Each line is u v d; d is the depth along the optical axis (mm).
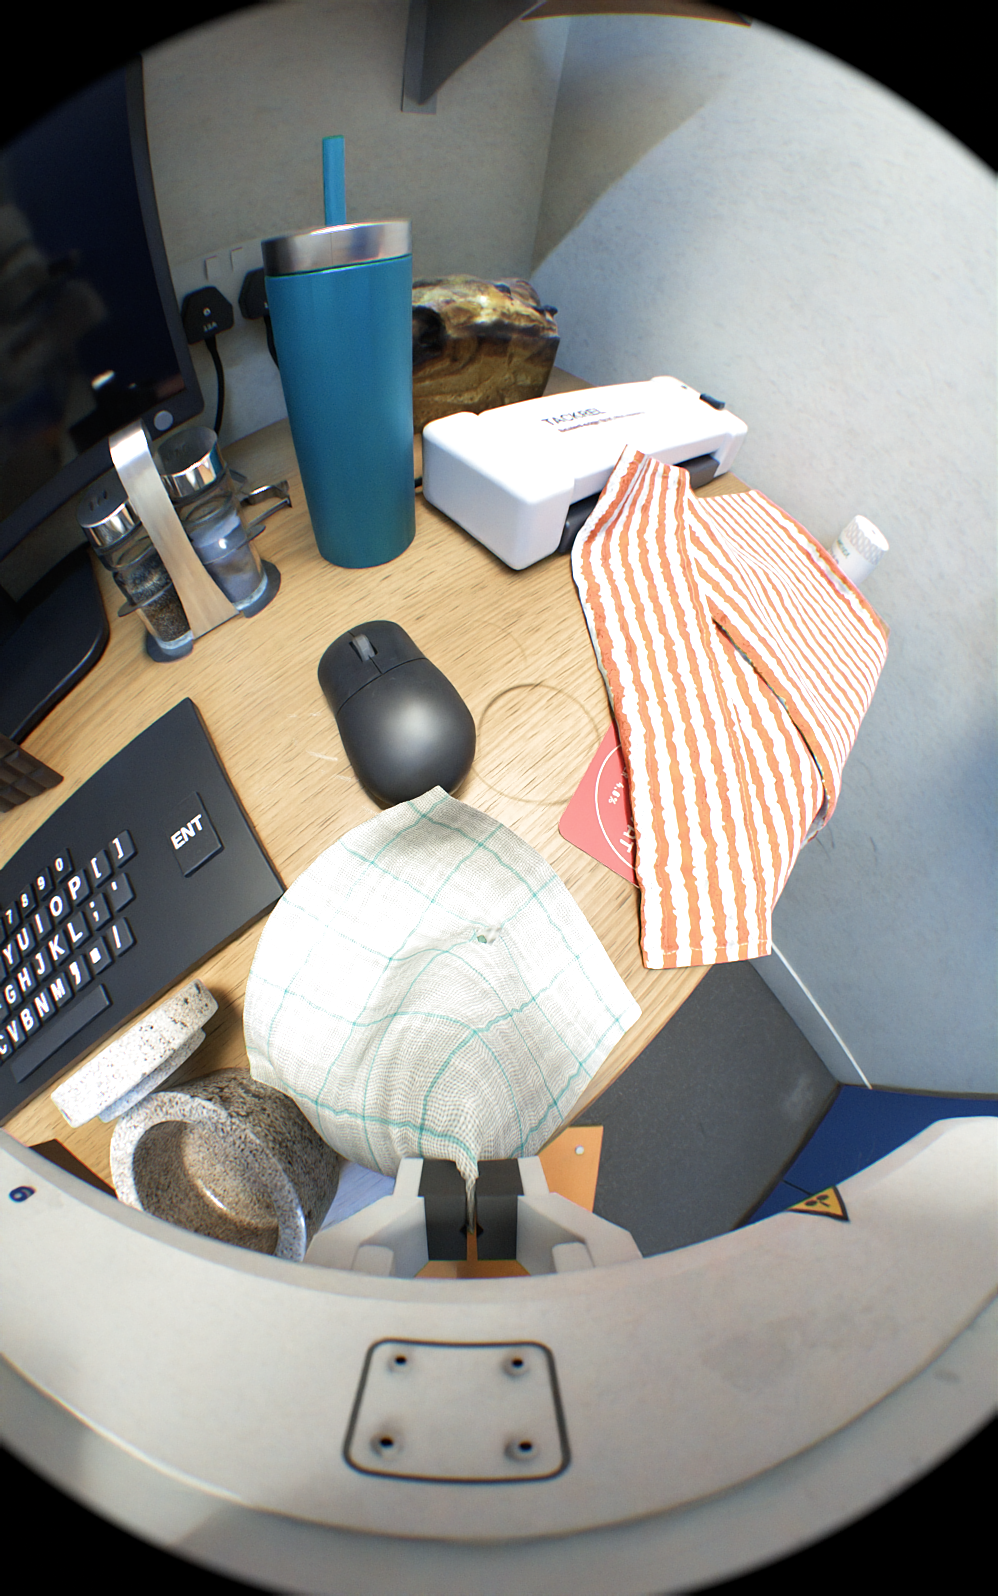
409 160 154
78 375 124
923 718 350
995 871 314
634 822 220
